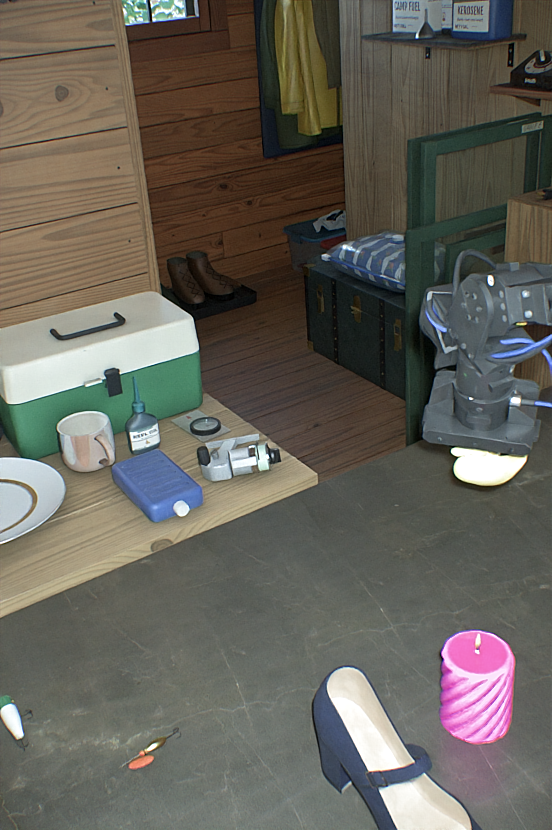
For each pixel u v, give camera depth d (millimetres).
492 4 2691
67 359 1515
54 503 1400
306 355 3679
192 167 4211
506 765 892
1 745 958
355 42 3510
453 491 1327
